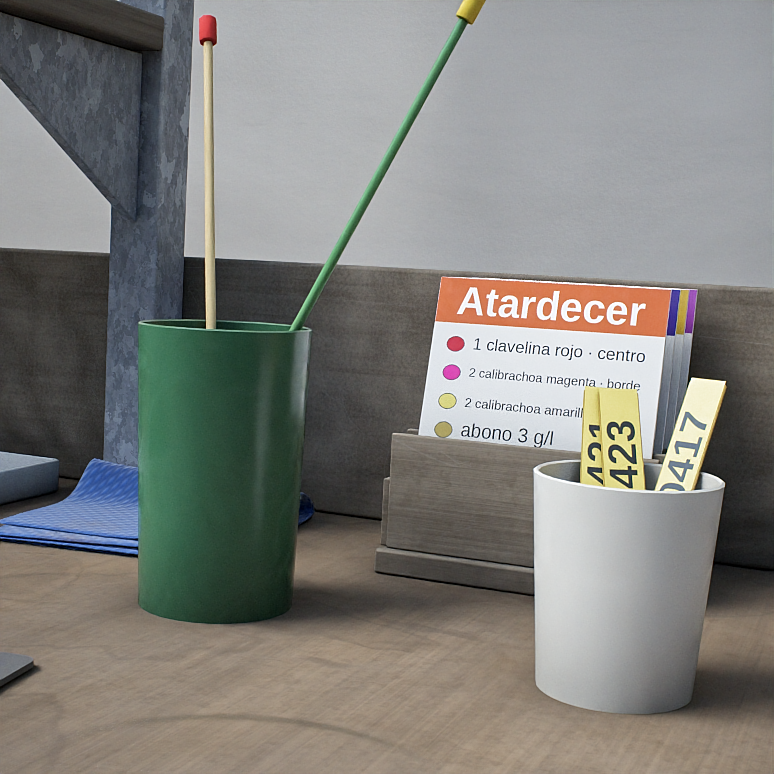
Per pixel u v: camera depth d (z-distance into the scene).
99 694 0.472
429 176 0.959
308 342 0.587
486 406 0.679
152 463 0.573
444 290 0.701
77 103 0.755
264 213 1.013
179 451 0.564
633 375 0.655
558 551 0.485
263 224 1.014
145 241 0.823
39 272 0.902
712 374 0.731
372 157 0.976
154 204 0.819
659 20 0.888
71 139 0.752
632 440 0.532
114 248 0.833
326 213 0.993
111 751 0.418
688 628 0.483
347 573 0.676
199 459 0.562
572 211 0.920
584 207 0.917
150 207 0.820
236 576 0.571
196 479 0.563
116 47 0.786
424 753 0.431
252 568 0.573
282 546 0.585
